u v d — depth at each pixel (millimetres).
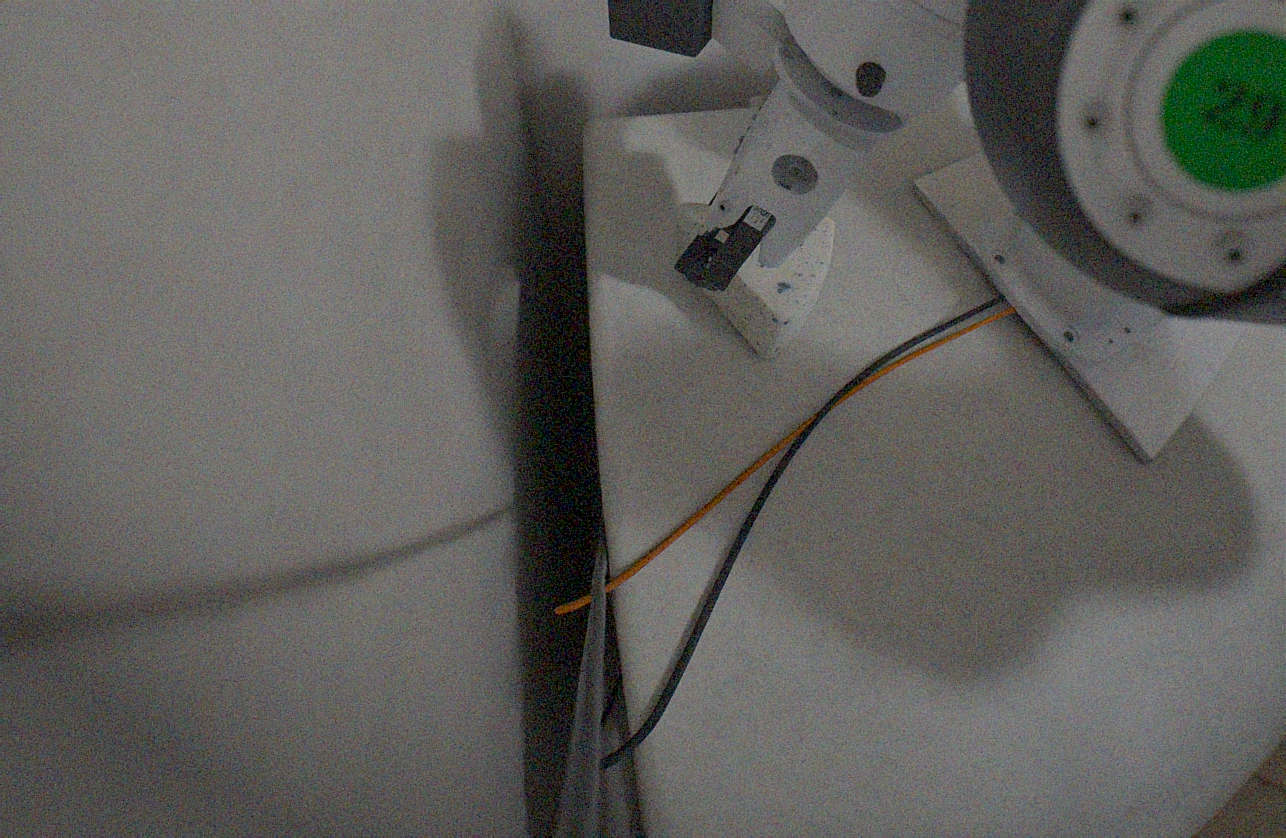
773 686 131
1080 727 91
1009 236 359
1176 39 54
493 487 231
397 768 57
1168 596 131
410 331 178
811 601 167
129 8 65
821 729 112
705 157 461
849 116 214
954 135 498
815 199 216
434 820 55
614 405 263
